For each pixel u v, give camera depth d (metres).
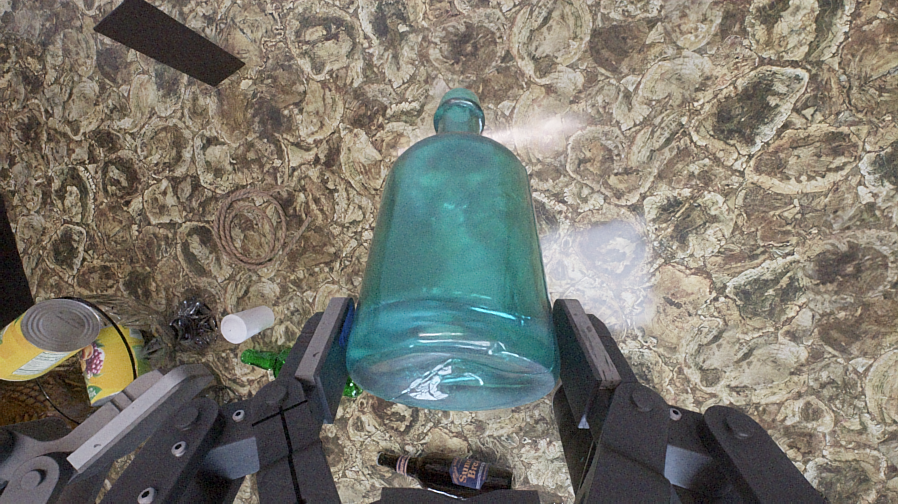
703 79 0.431
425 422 0.583
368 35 0.508
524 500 0.065
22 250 0.717
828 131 0.413
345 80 0.525
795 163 0.425
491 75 0.481
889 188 0.409
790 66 0.412
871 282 0.427
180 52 0.481
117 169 0.637
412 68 0.502
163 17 0.425
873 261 0.423
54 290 0.715
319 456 0.065
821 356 0.449
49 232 0.694
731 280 0.458
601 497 0.059
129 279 0.670
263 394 0.083
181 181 0.612
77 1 0.601
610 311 0.495
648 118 0.450
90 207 0.663
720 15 0.418
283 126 0.557
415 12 0.490
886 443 0.449
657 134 0.450
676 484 0.082
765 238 0.443
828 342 0.445
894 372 0.436
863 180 0.413
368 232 0.553
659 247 0.470
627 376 0.093
